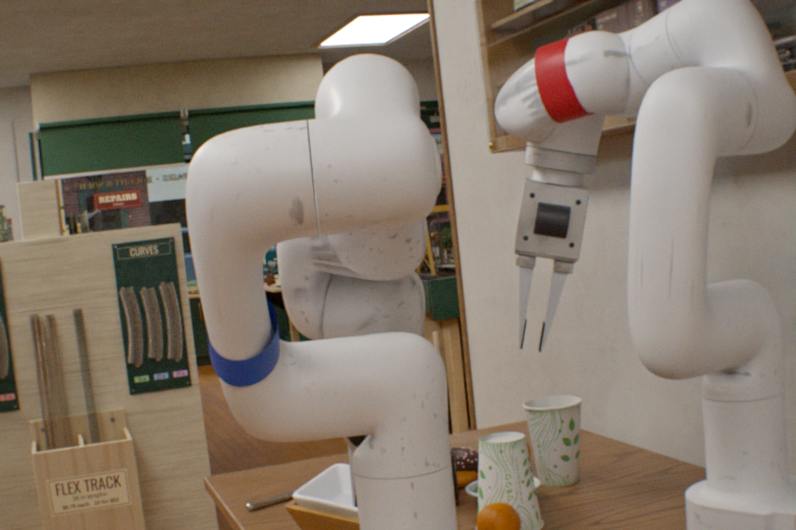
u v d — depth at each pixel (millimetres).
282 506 1387
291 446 5300
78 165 8399
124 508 2984
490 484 1163
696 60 928
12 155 8812
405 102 710
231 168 668
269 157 669
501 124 1089
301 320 912
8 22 6267
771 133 886
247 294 722
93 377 3171
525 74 1048
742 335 902
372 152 671
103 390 3182
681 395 1410
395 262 837
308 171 668
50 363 3126
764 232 1201
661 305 867
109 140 8479
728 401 936
